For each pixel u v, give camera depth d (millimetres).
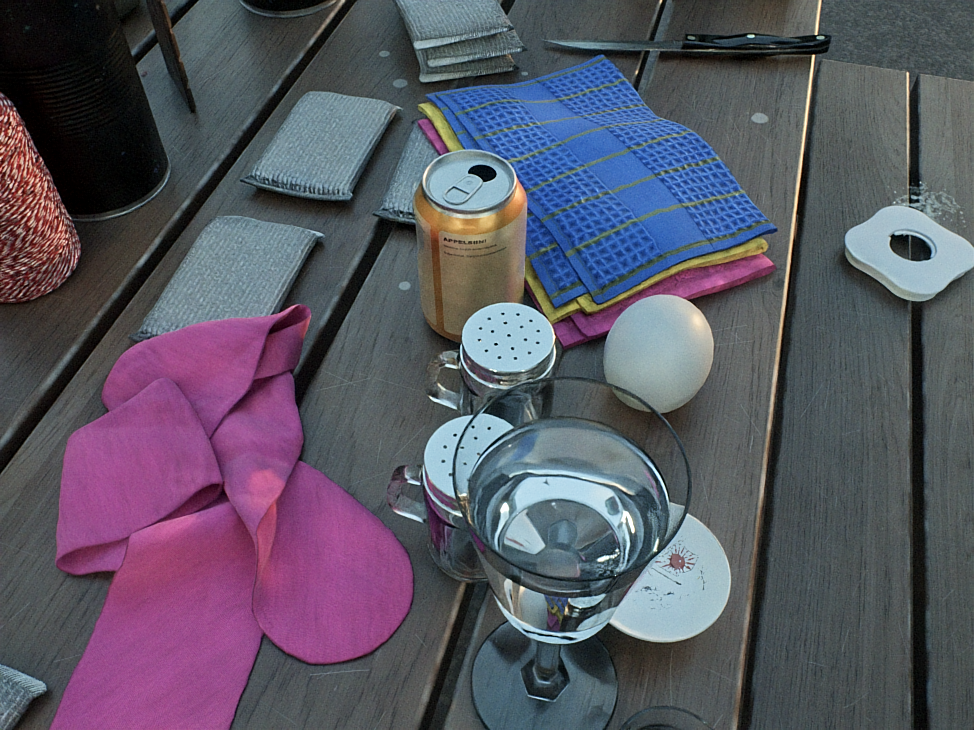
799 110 738
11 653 449
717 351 574
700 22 825
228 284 591
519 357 458
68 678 441
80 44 563
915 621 787
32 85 567
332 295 606
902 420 893
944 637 751
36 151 571
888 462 862
